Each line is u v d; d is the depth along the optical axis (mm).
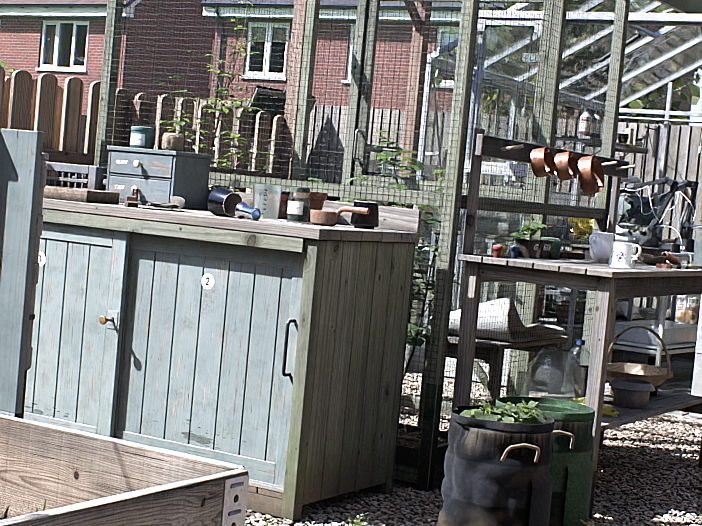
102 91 5440
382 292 4464
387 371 4547
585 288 4507
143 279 4478
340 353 4279
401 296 4575
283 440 4203
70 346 4595
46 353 4647
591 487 4496
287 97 6722
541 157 4897
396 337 4575
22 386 2864
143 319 4477
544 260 4811
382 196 4811
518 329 5459
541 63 6035
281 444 4207
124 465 2173
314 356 4148
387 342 4526
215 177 5167
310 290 4114
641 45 9030
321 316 4162
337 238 4171
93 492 2204
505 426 3898
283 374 4161
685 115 10071
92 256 4549
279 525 4093
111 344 4502
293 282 4187
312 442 4193
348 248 4255
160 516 1881
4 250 2870
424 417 4729
